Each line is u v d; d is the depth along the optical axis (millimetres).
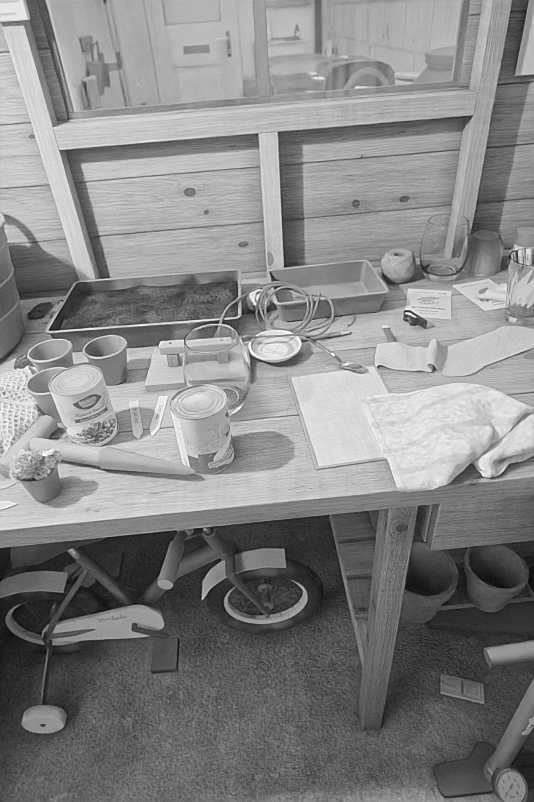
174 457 750
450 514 726
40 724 1216
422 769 1145
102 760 1197
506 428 720
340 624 1423
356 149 1116
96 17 4116
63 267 1223
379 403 810
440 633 1385
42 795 1150
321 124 1041
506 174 1172
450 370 874
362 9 3700
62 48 3163
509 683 1275
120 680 1339
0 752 1224
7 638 1322
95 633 1298
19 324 1021
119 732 1242
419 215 1213
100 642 1424
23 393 840
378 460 718
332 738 1204
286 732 1220
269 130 1040
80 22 3628
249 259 1246
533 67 1036
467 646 1353
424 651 1350
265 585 1347
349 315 1055
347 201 1181
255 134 1084
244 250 1232
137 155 1091
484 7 970
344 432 767
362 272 1158
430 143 1120
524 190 1197
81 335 974
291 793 1125
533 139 1131
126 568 1610
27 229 1164
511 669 1301
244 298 1146
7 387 842
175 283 1148
